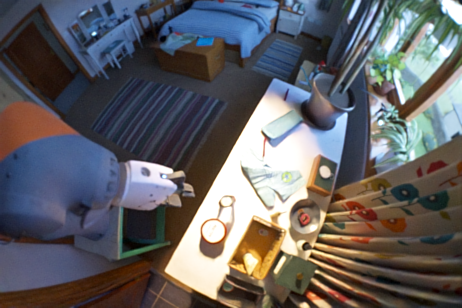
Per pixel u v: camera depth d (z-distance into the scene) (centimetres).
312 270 39.1
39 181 9.4
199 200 155.0
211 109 189.9
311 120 68.8
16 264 22.8
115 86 219.8
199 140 176.3
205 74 195.7
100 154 18.1
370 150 55.5
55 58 176.8
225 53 210.5
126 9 187.8
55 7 71.1
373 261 25.2
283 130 67.0
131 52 253.2
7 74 61.9
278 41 245.6
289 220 54.1
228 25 169.6
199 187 159.3
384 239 23.5
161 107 194.8
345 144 85.7
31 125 8.9
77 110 210.5
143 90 208.9
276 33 258.9
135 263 110.7
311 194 59.6
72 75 242.3
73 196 14.2
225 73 212.5
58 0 65.8
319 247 50.2
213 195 61.0
